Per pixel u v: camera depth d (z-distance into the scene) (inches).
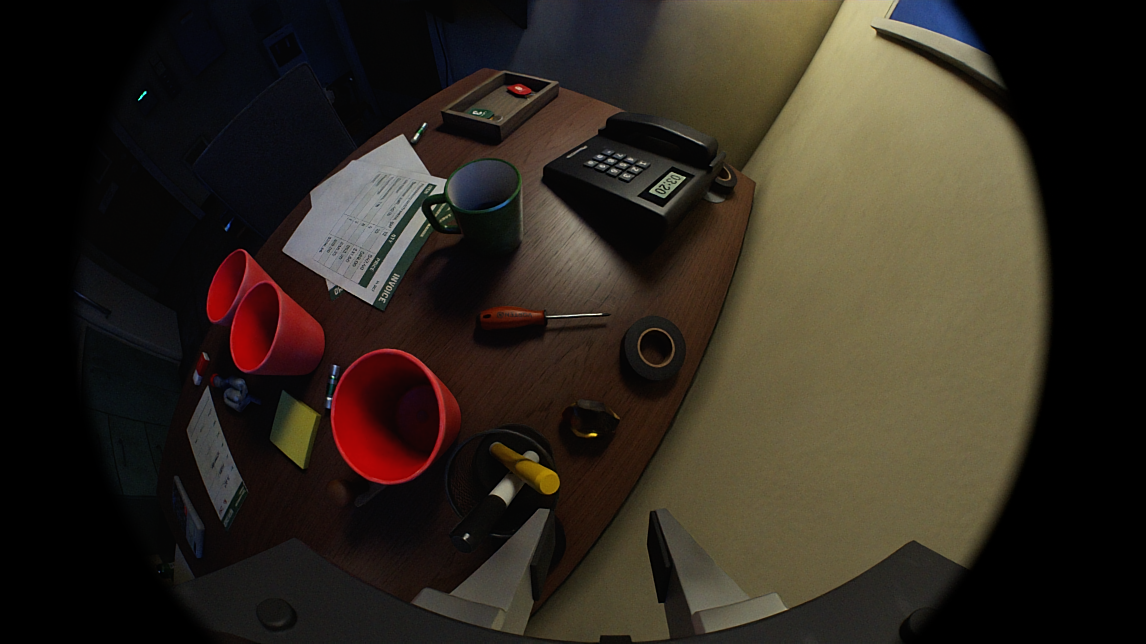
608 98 30.77
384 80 48.99
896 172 3.74
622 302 12.87
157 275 34.53
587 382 11.39
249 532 6.03
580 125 18.06
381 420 9.03
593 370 11.60
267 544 6.12
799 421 4.74
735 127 24.24
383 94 54.14
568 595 7.45
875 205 4.60
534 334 12.08
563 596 7.62
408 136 17.22
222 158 12.04
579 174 13.98
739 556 3.58
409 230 13.79
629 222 13.16
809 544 2.41
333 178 15.51
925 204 2.64
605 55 25.68
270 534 6.48
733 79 20.04
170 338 27.50
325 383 10.41
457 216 10.42
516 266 13.30
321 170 24.09
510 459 7.80
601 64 27.00
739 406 7.63
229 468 7.29
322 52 60.13
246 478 7.45
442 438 6.89
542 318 11.58
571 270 13.37
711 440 7.92
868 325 3.88
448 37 32.24
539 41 27.70
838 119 7.69
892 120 3.82
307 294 12.07
